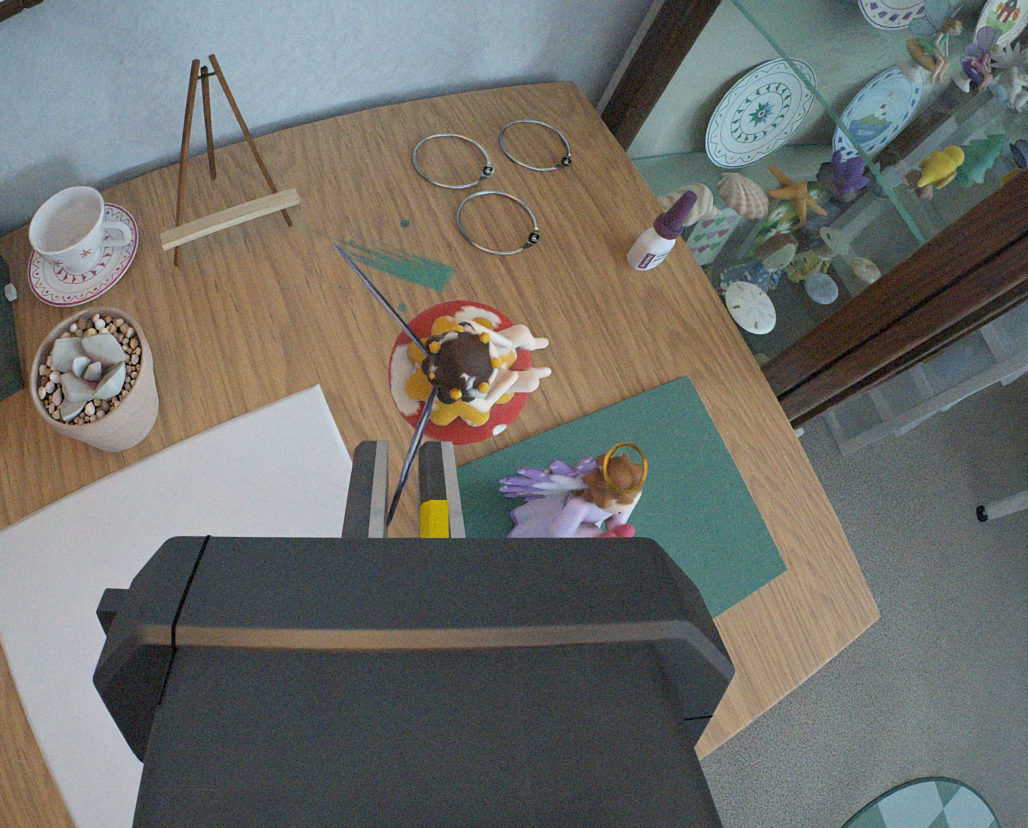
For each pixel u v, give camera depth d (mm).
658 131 616
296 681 87
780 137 681
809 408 512
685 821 79
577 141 472
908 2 449
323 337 368
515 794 79
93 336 259
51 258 285
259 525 332
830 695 1307
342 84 398
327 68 375
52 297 310
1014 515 1685
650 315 446
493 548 114
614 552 118
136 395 272
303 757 78
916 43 419
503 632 99
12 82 224
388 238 398
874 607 449
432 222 411
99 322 269
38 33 208
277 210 345
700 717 123
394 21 361
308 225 383
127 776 274
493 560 112
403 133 423
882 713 1343
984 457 1690
